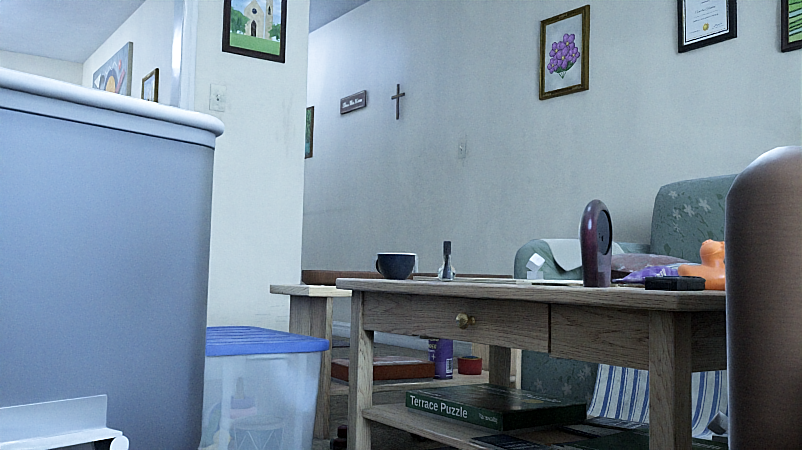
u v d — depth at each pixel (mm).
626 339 1198
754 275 776
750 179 798
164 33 5178
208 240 1099
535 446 1463
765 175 786
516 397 1775
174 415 1033
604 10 3647
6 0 5716
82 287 930
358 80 5572
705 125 3154
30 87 874
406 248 4921
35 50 7022
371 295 1835
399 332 1726
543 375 2615
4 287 856
